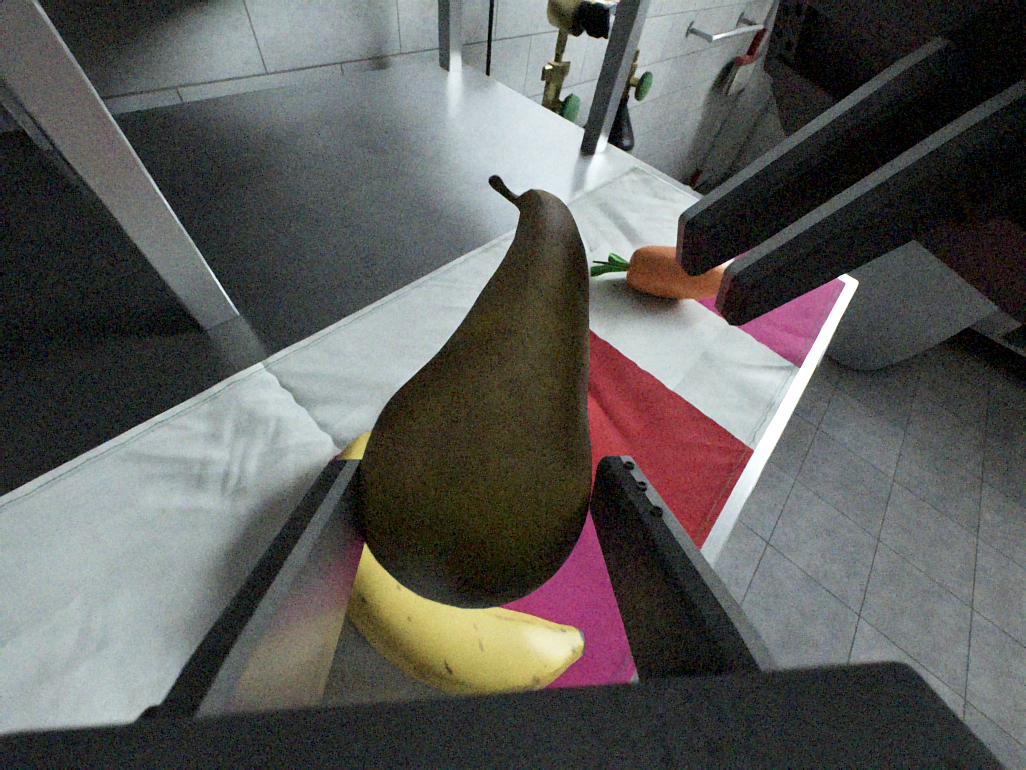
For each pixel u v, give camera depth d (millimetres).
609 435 250
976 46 77
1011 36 72
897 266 1395
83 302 244
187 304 228
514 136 464
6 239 261
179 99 410
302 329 259
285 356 244
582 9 580
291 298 272
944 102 84
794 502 1286
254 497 196
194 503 190
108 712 146
